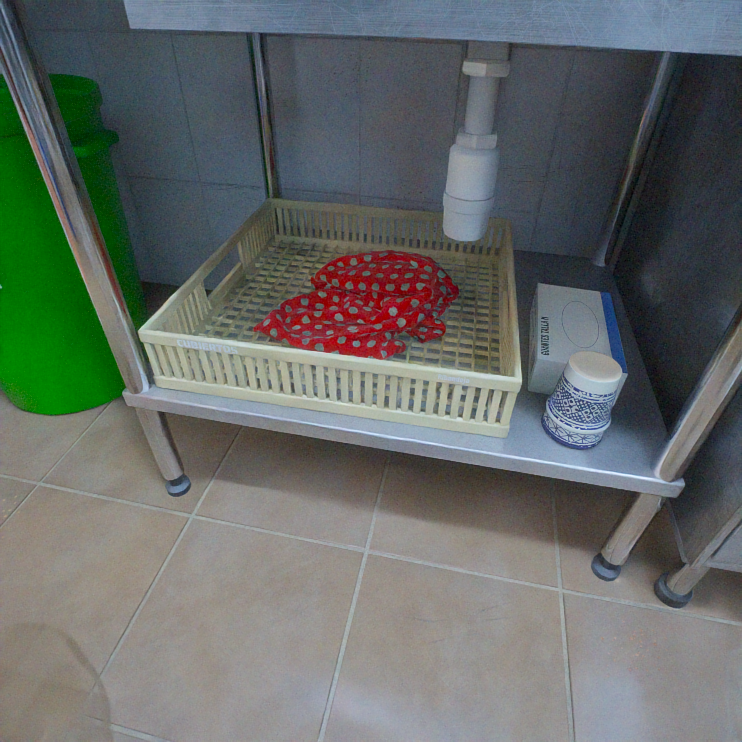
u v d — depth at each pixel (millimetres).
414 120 1006
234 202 1205
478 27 326
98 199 841
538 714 608
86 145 749
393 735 590
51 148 489
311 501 850
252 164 1136
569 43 321
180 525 809
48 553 765
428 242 1014
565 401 605
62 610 698
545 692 627
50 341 884
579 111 935
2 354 884
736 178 618
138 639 670
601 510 844
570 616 703
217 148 1129
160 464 800
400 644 671
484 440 641
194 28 362
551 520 827
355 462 918
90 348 936
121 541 784
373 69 963
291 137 1079
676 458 568
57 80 917
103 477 881
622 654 663
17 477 880
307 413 675
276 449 940
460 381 596
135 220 1297
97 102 801
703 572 659
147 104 1098
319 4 336
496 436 643
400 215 988
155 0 355
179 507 836
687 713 609
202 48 1002
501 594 728
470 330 816
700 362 646
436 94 968
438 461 923
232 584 733
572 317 760
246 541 789
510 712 610
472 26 327
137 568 750
